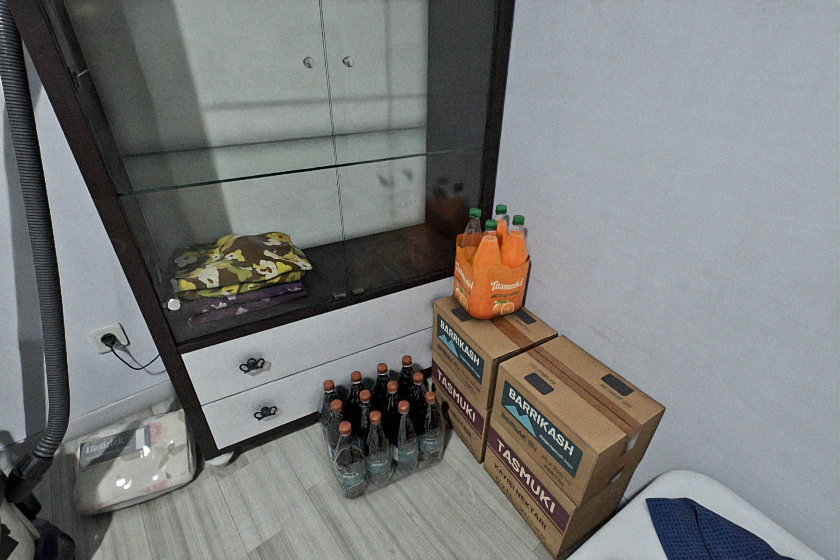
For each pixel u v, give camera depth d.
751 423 0.770
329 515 1.129
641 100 0.799
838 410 0.648
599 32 0.839
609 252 0.952
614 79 0.836
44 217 0.815
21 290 1.094
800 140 0.607
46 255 0.831
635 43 0.782
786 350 0.690
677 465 0.935
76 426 1.316
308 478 1.222
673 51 0.727
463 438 1.325
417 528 1.102
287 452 1.297
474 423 1.221
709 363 0.811
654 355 0.916
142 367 1.321
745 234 0.700
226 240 1.176
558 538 1.000
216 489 1.190
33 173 0.784
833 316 0.625
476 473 1.242
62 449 1.298
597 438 0.839
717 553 0.650
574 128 0.951
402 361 1.278
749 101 0.649
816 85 0.577
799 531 0.743
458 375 1.237
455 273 1.220
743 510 0.731
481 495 1.183
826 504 0.695
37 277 0.838
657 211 0.826
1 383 1.151
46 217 0.818
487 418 1.160
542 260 1.157
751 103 0.648
